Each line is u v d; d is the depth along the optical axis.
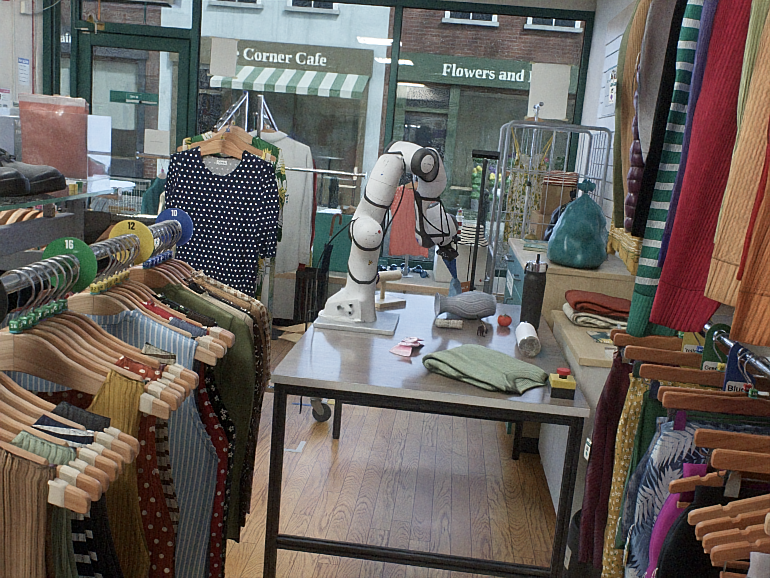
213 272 3.326
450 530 2.920
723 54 1.037
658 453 1.545
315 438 3.692
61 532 0.855
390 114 6.118
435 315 3.171
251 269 3.300
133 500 1.091
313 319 5.406
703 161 1.054
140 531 1.108
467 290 3.469
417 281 5.751
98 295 1.321
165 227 1.650
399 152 2.849
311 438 3.688
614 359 2.018
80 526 0.905
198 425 1.363
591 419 2.750
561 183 4.935
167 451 1.240
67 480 0.816
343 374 2.286
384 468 3.422
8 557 0.811
